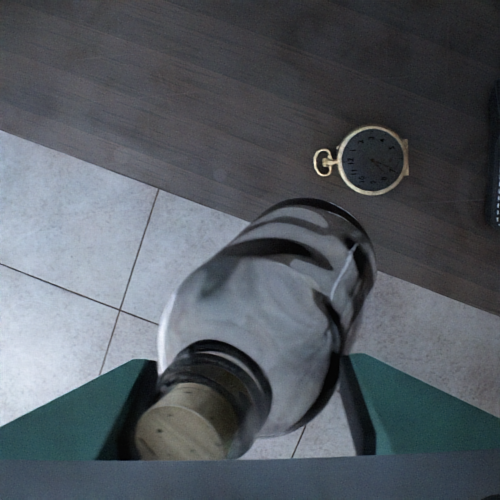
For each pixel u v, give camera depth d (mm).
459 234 320
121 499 56
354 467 60
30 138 326
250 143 319
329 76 309
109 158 325
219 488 57
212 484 58
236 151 320
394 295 893
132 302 924
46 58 317
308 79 310
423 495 55
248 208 326
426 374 914
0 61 319
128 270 915
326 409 937
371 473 58
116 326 934
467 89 305
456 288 326
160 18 309
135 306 925
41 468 60
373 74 307
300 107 313
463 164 313
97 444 92
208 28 308
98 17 311
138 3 308
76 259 917
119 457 101
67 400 109
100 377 121
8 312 943
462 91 305
